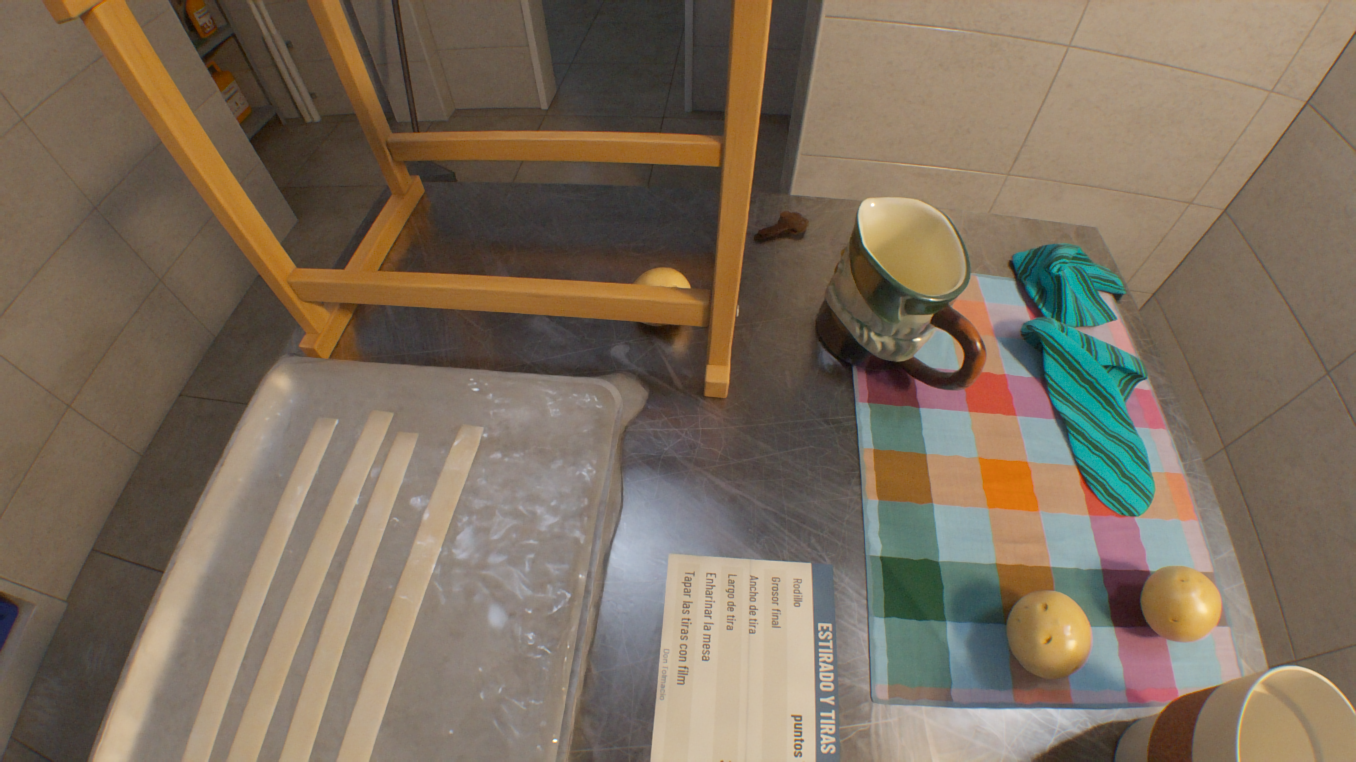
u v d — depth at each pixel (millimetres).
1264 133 829
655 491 376
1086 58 824
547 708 296
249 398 1516
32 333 1069
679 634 321
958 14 820
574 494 373
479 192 579
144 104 265
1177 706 228
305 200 2068
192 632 323
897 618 318
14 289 1013
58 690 1035
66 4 201
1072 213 1089
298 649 318
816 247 505
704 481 378
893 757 275
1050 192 1060
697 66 2103
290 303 413
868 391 411
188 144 294
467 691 303
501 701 300
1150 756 224
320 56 2214
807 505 364
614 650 318
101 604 1163
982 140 999
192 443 1434
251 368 1581
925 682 296
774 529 356
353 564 347
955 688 292
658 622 326
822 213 533
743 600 330
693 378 427
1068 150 975
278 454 400
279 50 2141
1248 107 801
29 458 1076
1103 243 499
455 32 2089
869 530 351
